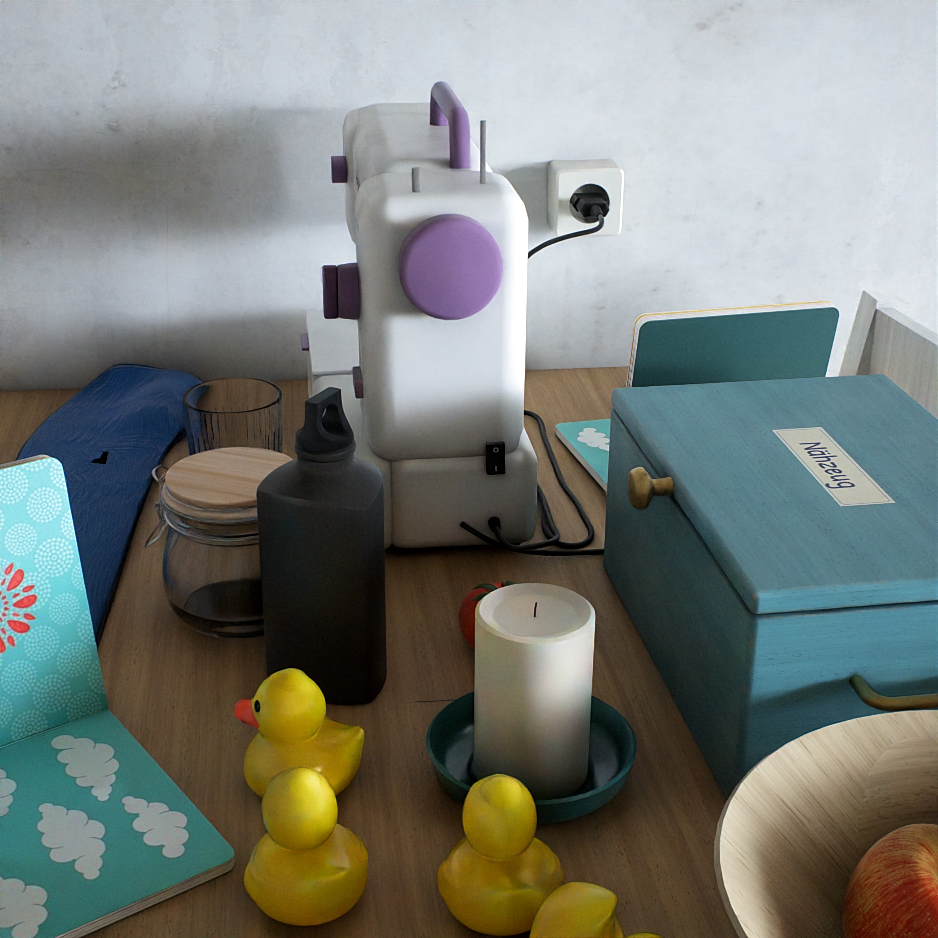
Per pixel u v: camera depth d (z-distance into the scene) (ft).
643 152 4.752
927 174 4.910
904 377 4.396
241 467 3.407
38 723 2.944
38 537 2.883
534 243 4.830
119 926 2.522
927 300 5.101
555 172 4.628
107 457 4.214
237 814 2.801
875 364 4.550
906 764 2.561
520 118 4.655
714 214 4.870
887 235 4.982
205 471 3.385
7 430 4.481
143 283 4.714
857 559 2.729
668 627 3.158
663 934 2.513
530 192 4.758
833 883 2.459
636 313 4.979
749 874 2.286
